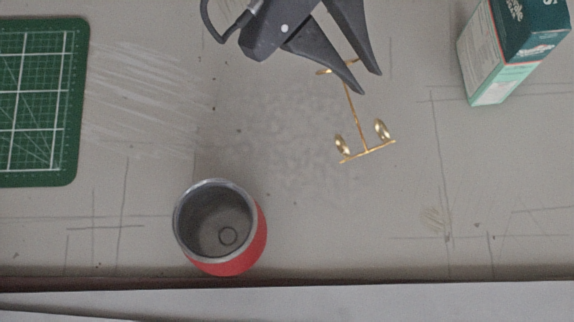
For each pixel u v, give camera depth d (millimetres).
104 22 671
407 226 594
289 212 600
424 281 570
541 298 558
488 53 556
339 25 484
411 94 638
